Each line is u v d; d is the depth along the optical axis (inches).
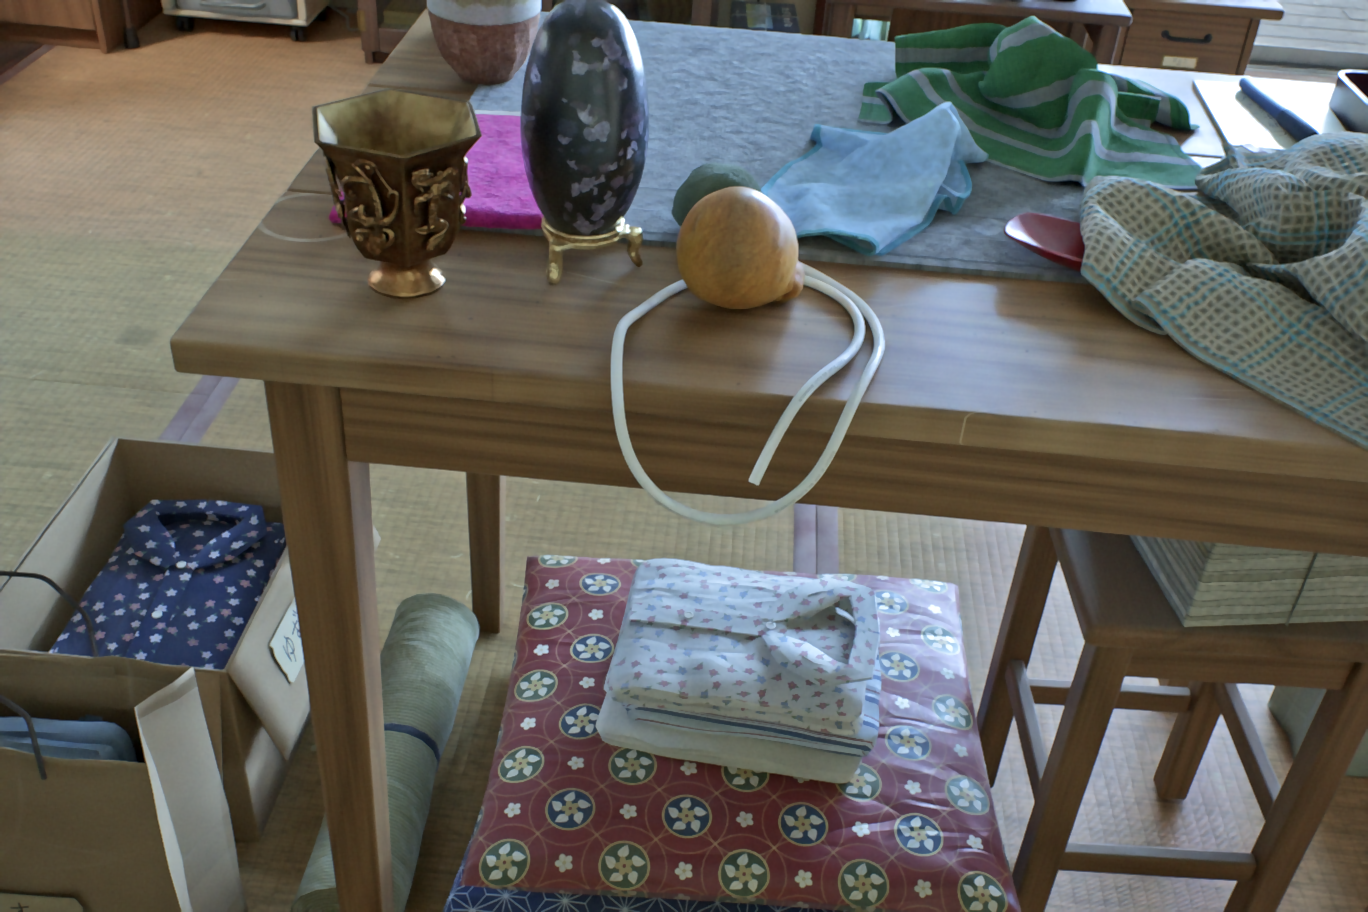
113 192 97.01
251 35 125.40
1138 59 106.90
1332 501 30.61
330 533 33.58
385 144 30.98
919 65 44.75
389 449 31.89
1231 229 33.65
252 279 31.37
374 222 29.23
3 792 39.89
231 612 52.31
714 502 71.23
